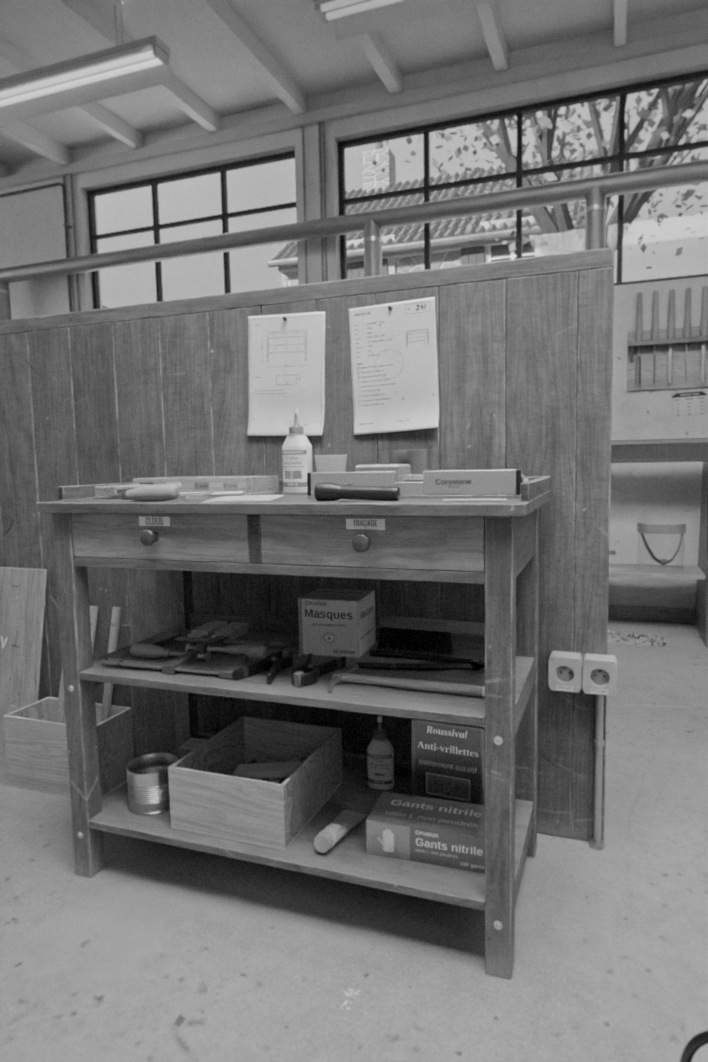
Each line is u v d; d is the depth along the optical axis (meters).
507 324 1.507
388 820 1.291
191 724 1.796
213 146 4.266
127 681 1.369
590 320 1.447
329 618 1.484
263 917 1.322
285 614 1.772
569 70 3.511
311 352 1.673
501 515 1.057
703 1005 1.090
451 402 1.567
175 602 1.763
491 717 1.116
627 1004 1.095
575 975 1.158
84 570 1.422
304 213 4.082
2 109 3.549
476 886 1.194
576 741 1.545
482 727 1.371
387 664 1.381
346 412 1.658
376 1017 1.079
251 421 1.748
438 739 1.411
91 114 3.993
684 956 1.197
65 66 3.230
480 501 1.124
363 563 1.171
